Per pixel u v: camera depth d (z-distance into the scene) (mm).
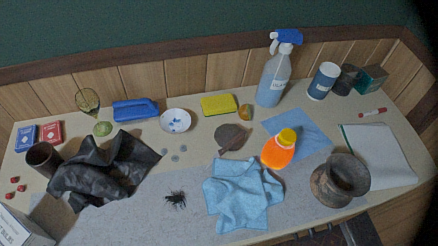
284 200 583
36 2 481
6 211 454
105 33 585
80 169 555
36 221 553
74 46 595
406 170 599
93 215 567
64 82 683
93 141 563
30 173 639
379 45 804
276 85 685
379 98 805
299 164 646
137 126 740
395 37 770
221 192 581
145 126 739
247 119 720
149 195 599
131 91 770
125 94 777
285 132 543
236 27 646
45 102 730
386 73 761
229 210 534
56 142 687
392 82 853
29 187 612
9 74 606
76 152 683
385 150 652
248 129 726
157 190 607
